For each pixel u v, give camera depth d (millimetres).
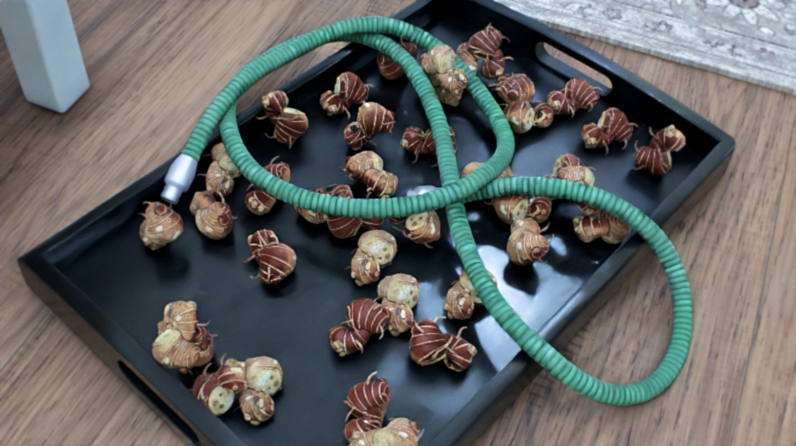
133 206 642
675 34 831
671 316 630
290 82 719
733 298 642
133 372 564
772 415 581
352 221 631
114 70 777
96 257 627
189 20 826
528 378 573
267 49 815
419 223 623
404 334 595
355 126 695
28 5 656
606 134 708
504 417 574
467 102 746
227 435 509
